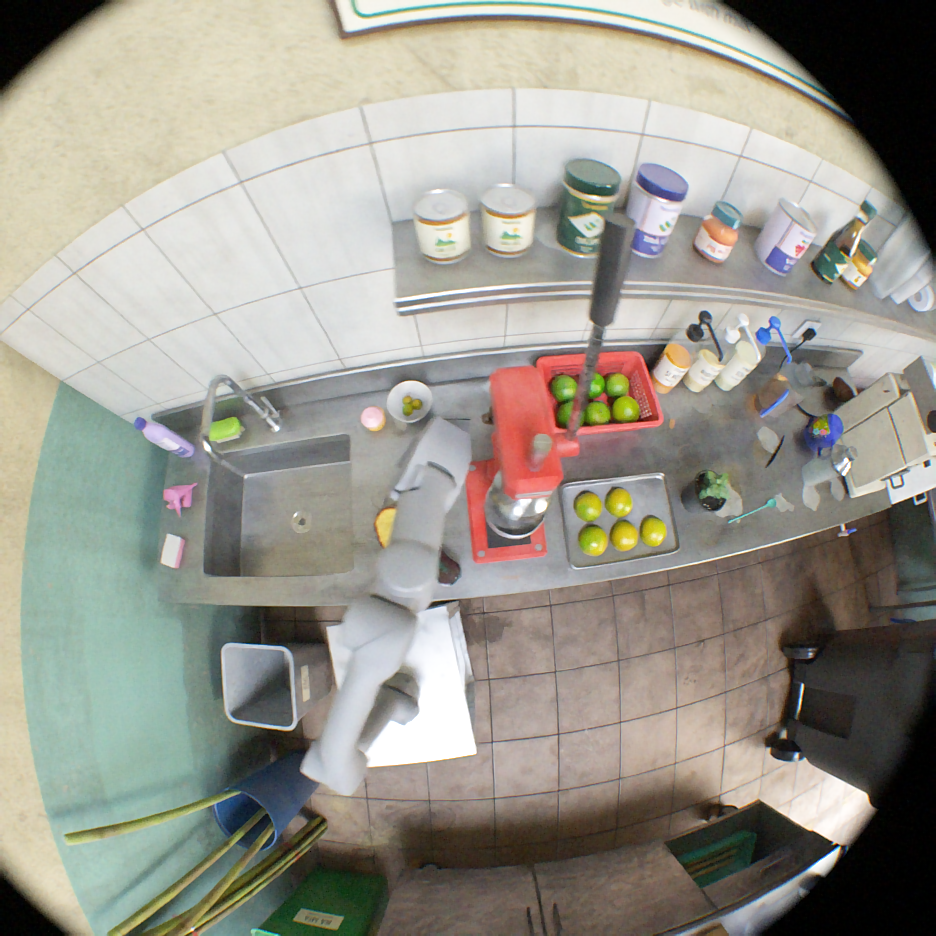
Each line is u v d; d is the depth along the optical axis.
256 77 0.268
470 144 0.396
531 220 0.414
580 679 1.446
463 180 0.456
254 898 0.969
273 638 1.710
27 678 0.532
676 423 0.860
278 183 0.432
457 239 0.440
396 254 0.499
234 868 0.652
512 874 1.014
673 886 0.650
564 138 0.372
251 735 1.434
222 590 0.926
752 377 0.852
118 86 0.207
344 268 0.619
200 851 0.852
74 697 0.658
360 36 0.239
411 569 0.404
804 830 0.533
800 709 1.017
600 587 1.548
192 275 0.568
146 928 0.437
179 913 0.591
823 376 0.800
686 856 0.870
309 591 0.891
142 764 0.802
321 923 0.849
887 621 1.043
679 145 0.337
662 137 0.333
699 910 0.472
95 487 0.887
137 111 0.255
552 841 1.211
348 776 0.361
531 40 0.238
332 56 0.261
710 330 0.618
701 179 0.382
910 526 1.013
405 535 0.442
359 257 0.597
